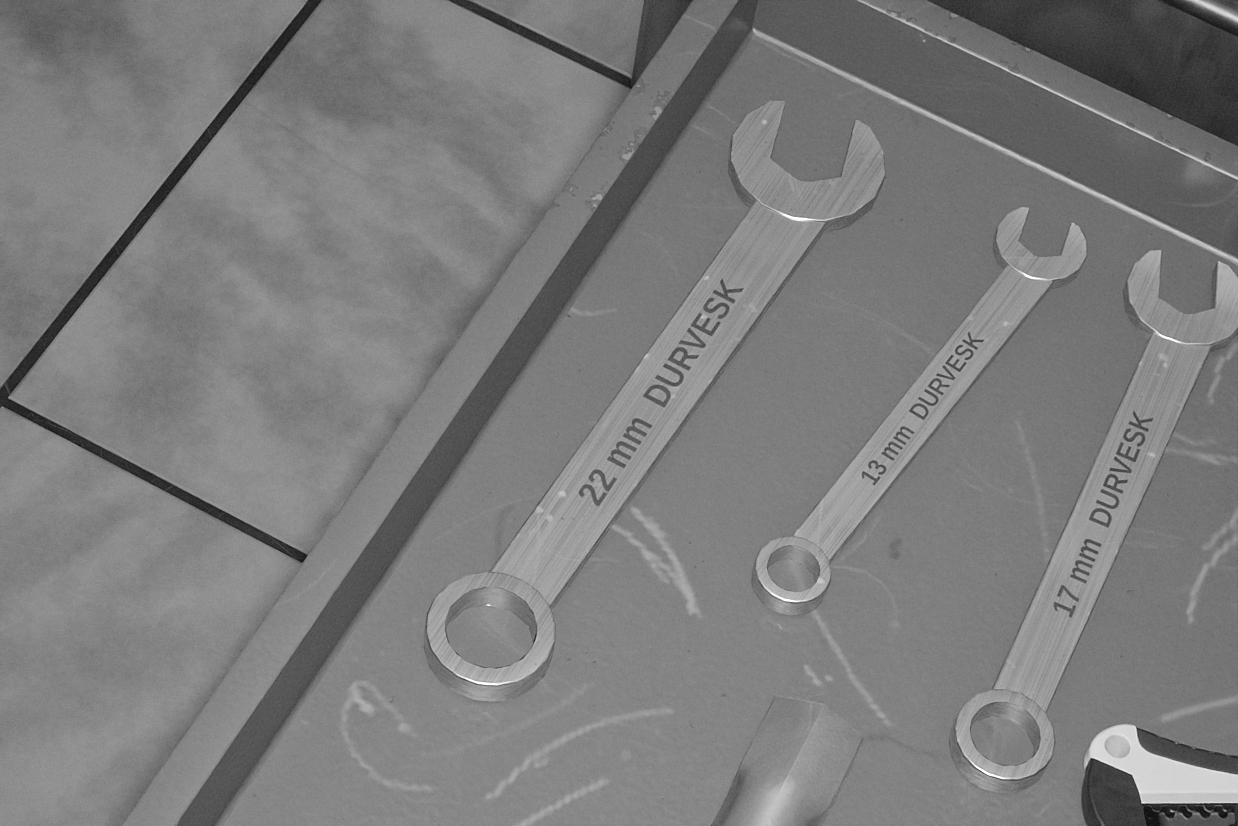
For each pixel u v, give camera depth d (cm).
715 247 94.0
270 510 173.4
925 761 85.2
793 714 82.7
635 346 91.7
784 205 94.2
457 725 84.3
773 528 88.8
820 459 90.2
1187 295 94.9
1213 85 165.4
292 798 82.6
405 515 85.6
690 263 93.5
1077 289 94.6
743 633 86.8
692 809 83.7
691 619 86.9
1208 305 94.8
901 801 84.5
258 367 178.4
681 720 85.1
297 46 191.5
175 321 179.5
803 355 92.2
